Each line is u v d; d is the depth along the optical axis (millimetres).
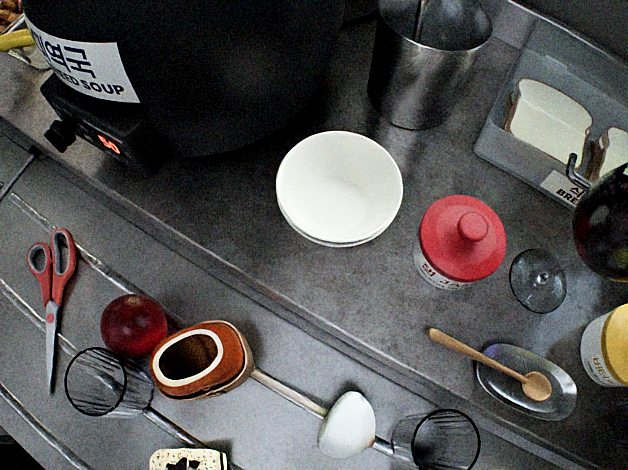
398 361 416
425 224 406
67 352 453
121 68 306
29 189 530
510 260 458
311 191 454
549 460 428
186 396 392
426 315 433
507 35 573
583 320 434
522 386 399
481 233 377
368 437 384
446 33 482
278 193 399
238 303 485
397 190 409
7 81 539
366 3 601
